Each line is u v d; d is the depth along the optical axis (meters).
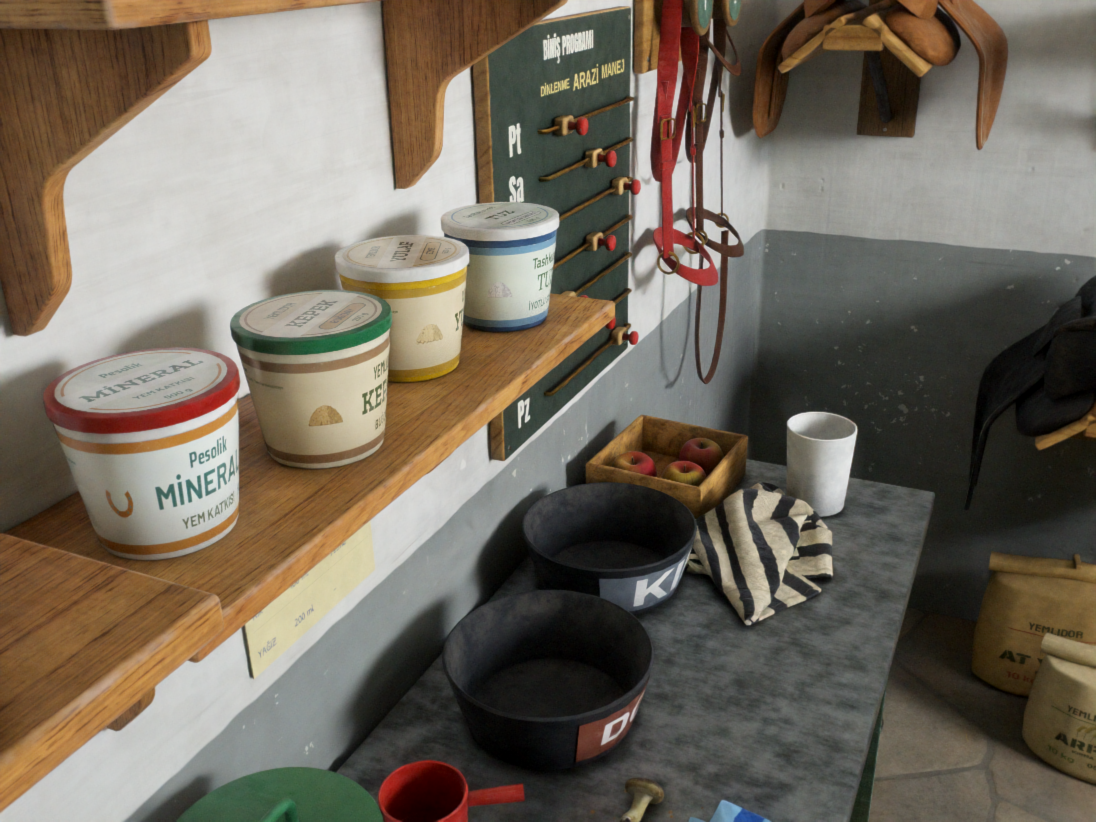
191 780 0.920
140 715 0.851
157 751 0.875
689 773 1.092
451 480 1.276
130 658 0.412
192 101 0.802
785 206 2.470
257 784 0.894
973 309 2.379
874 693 1.200
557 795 1.068
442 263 0.883
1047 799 2.109
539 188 1.321
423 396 0.894
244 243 0.878
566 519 1.483
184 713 0.898
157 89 0.562
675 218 1.906
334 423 0.756
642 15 1.564
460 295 0.916
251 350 0.732
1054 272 2.279
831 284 2.494
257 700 0.989
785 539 1.436
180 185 0.803
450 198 1.172
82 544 0.684
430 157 1.036
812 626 1.318
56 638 0.424
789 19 1.970
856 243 2.433
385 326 0.759
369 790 1.080
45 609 0.443
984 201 2.285
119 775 0.839
